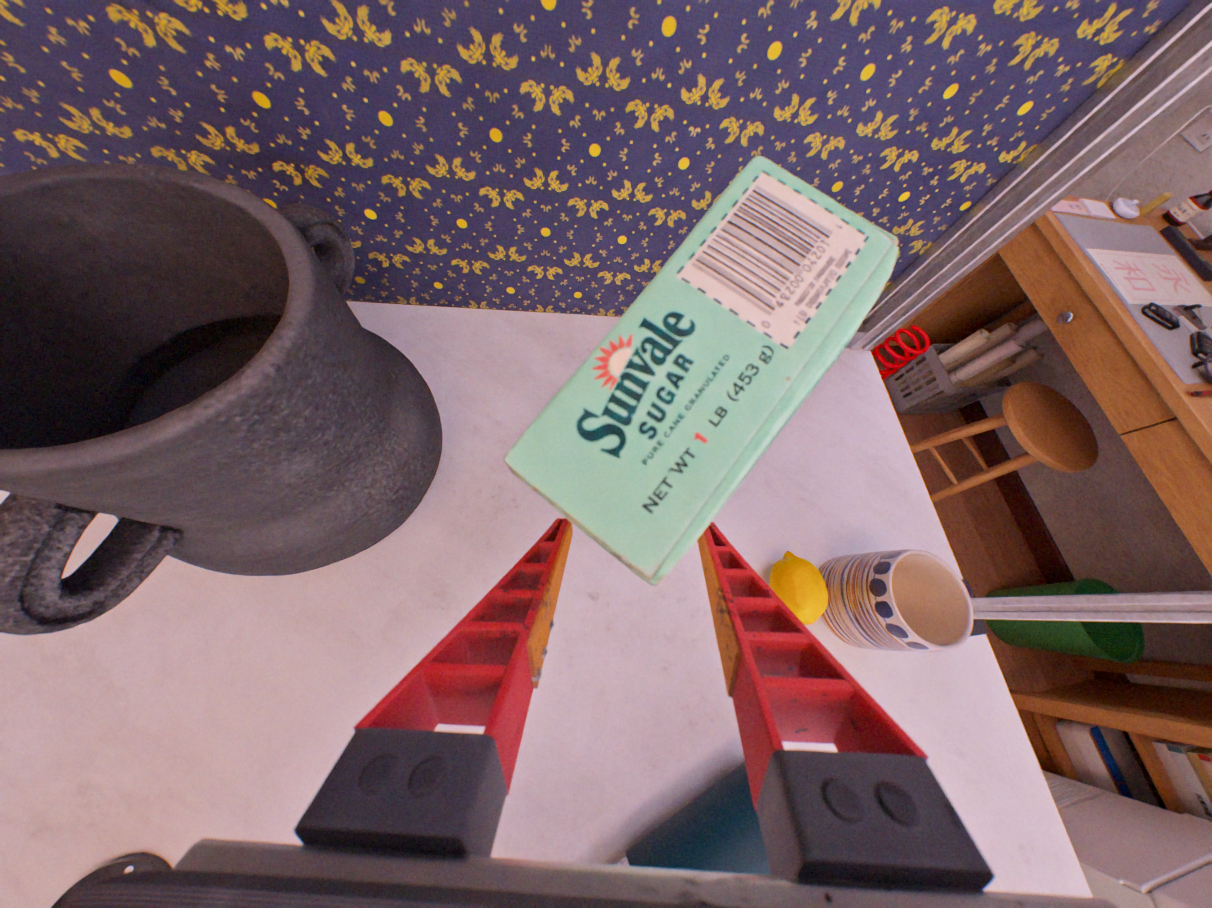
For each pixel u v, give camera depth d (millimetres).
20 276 201
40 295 209
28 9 225
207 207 214
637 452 72
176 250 235
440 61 264
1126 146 327
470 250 401
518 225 381
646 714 346
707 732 350
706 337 75
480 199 353
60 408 222
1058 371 1386
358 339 243
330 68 261
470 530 377
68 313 222
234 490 201
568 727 331
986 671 424
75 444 150
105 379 246
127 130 282
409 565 355
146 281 241
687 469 71
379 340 326
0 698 273
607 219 384
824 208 81
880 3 258
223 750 285
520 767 315
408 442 300
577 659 352
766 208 81
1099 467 1299
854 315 77
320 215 271
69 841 255
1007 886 349
